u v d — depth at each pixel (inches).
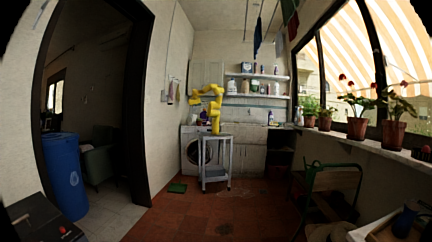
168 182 76.97
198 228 47.23
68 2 29.86
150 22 46.23
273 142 97.37
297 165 81.99
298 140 83.90
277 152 110.18
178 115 91.13
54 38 53.59
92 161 54.02
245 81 99.88
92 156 54.25
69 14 40.19
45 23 8.20
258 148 89.99
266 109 107.23
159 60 60.48
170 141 80.71
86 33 71.72
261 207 61.44
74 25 54.13
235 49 104.50
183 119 100.85
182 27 80.03
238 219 53.40
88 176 52.53
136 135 51.95
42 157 13.54
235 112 109.88
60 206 27.28
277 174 94.38
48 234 5.46
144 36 47.24
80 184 39.51
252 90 101.16
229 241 41.11
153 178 61.45
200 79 98.31
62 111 90.79
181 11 73.18
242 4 68.71
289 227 45.67
